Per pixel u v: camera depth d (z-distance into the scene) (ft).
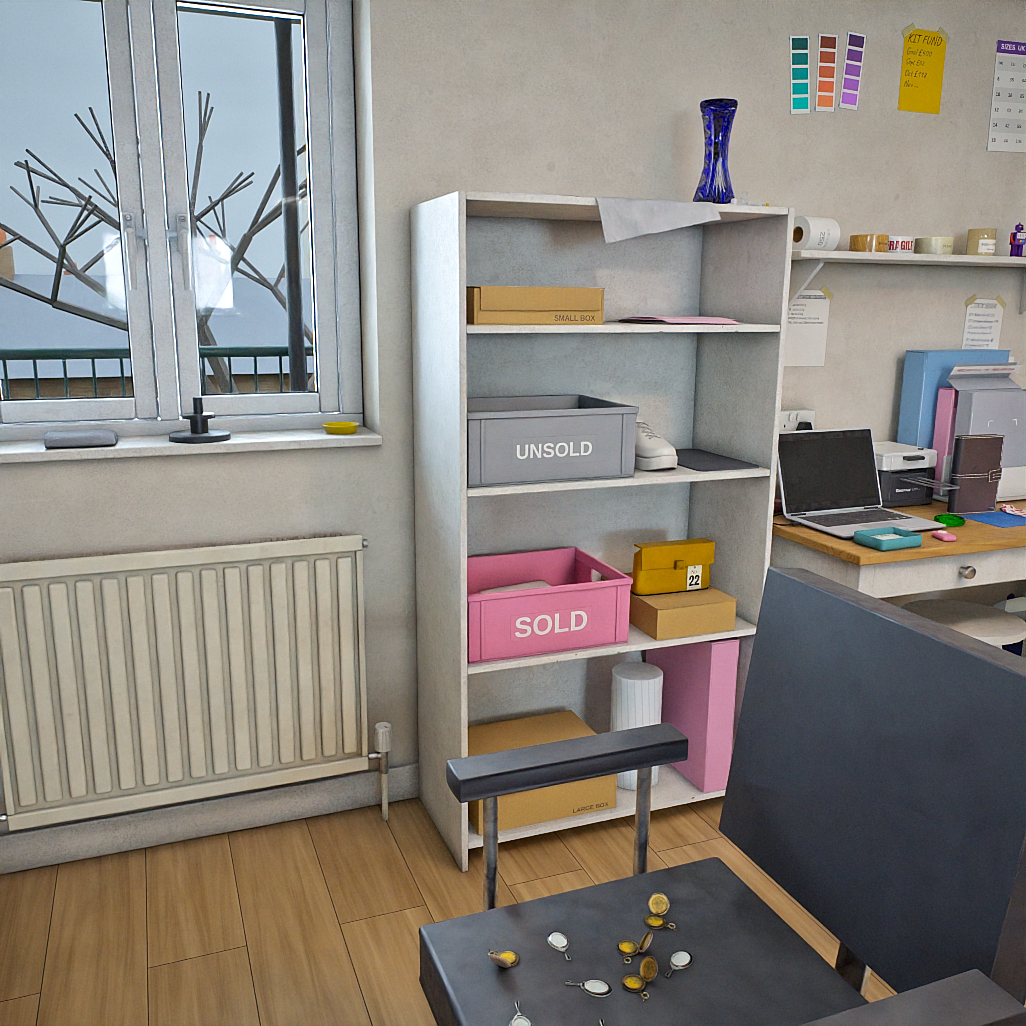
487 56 7.140
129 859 7.262
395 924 6.527
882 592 7.135
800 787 3.979
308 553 7.105
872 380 9.100
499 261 7.440
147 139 6.926
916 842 3.397
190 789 7.154
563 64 7.364
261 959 6.171
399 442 7.520
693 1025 3.491
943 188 8.931
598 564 7.674
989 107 8.928
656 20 7.563
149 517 6.949
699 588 7.796
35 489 6.633
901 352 9.157
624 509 8.323
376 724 7.681
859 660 3.719
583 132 7.537
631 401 8.125
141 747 6.967
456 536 6.625
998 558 7.507
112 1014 5.688
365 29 6.928
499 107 7.253
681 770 8.168
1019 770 3.046
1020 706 3.057
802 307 8.630
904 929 3.430
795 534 7.557
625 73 7.561
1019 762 3.048
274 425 7.685
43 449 6.603
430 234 6.678
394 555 7.704
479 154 7.273
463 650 6.740
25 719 6.627
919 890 3.375
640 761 4.384
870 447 8.373
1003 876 3.076
